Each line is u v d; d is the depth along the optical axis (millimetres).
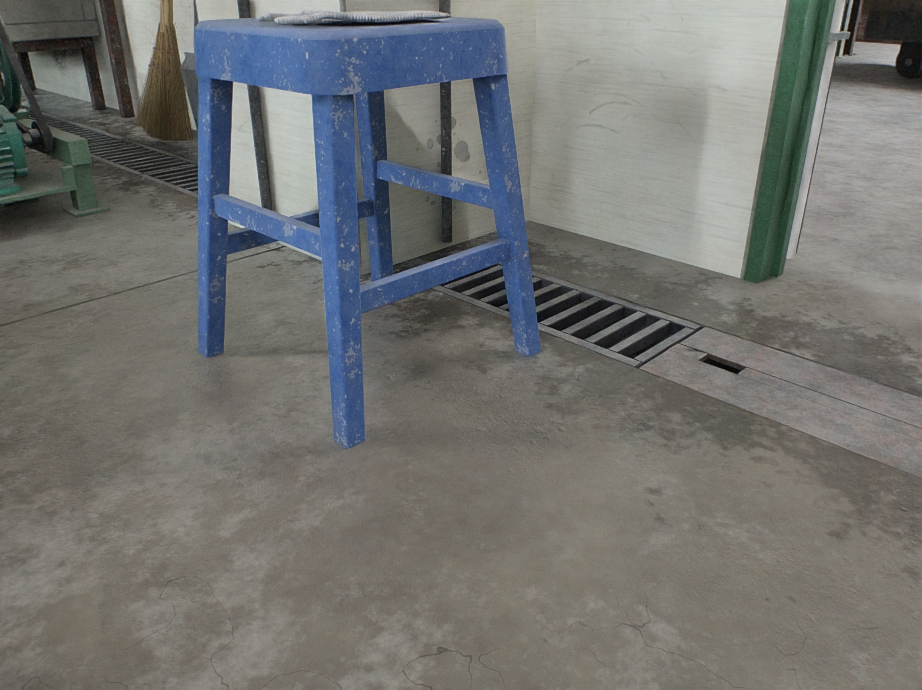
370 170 1170
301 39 752
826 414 954
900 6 3711
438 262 940
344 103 777
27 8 2726
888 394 999
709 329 1180
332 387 875
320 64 752
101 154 2327
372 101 1107
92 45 2941
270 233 913
